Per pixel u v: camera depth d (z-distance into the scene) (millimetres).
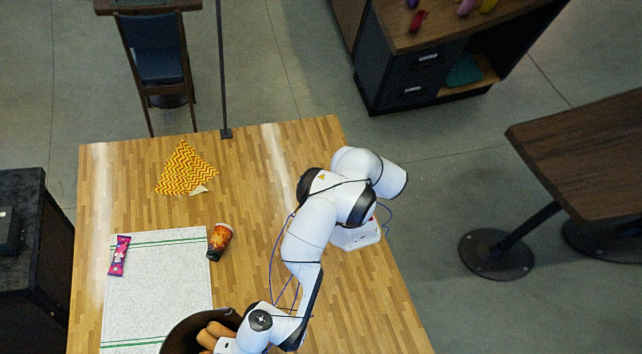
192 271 1445
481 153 2834
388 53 2671
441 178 2741
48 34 3622
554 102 3000
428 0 2705
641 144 1764
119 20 2245
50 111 3177
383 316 1342
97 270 1461
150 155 1751
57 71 3407
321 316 1347
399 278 1413
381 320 1335
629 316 2229
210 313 1130
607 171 1718
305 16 3719
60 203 2720
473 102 3079
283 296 1388
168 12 2482
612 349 2147
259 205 1598
